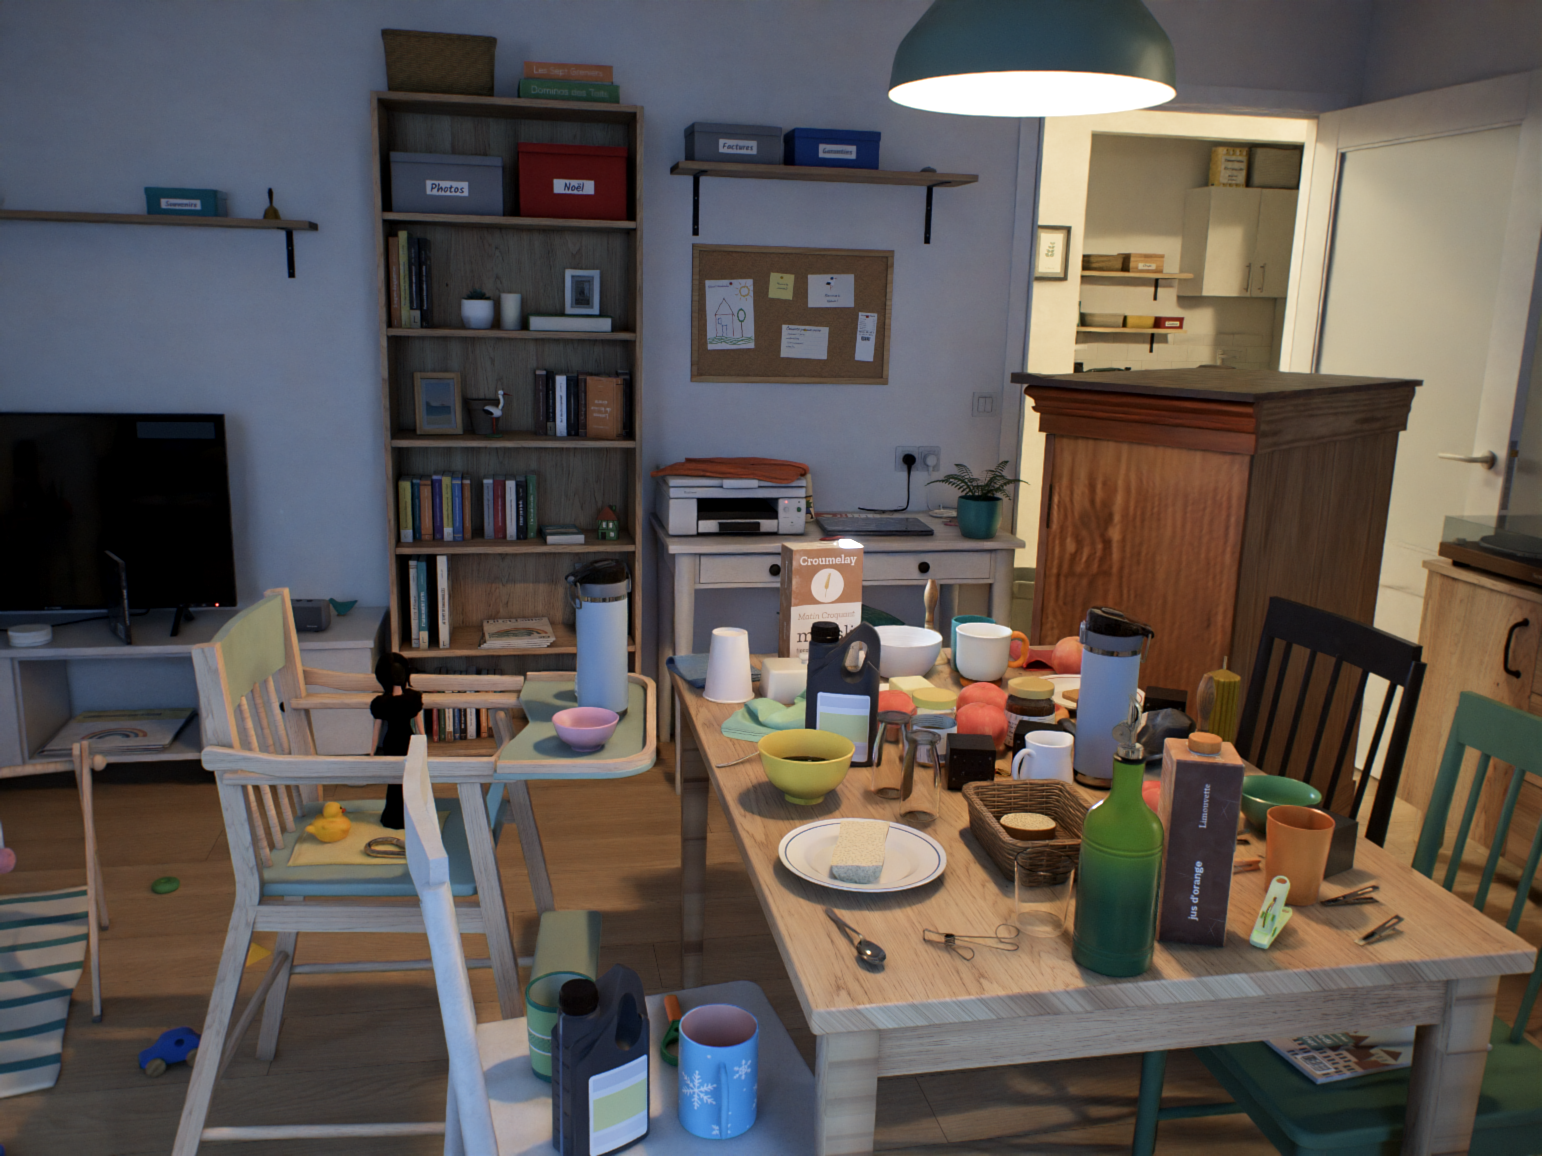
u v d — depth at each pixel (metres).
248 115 3.569
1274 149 7.474
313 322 3.720
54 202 3.524
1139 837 1.278
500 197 3.475
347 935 2.852
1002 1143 2.206
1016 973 1.313
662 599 4.017
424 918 1.310
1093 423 2.843
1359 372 4.012
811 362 4.018
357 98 3.613
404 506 3.672
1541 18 3.453
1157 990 1.307
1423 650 3.339
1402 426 3.196
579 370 3.772
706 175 3.821
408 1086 2.319
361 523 3.872
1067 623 2.976
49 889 3.031
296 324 3.713
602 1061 1.429
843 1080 1.286
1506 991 2.747
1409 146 3.777
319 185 3.643
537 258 3.772
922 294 4.051
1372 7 4.128
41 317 3.580
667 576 4.002
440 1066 2.381
